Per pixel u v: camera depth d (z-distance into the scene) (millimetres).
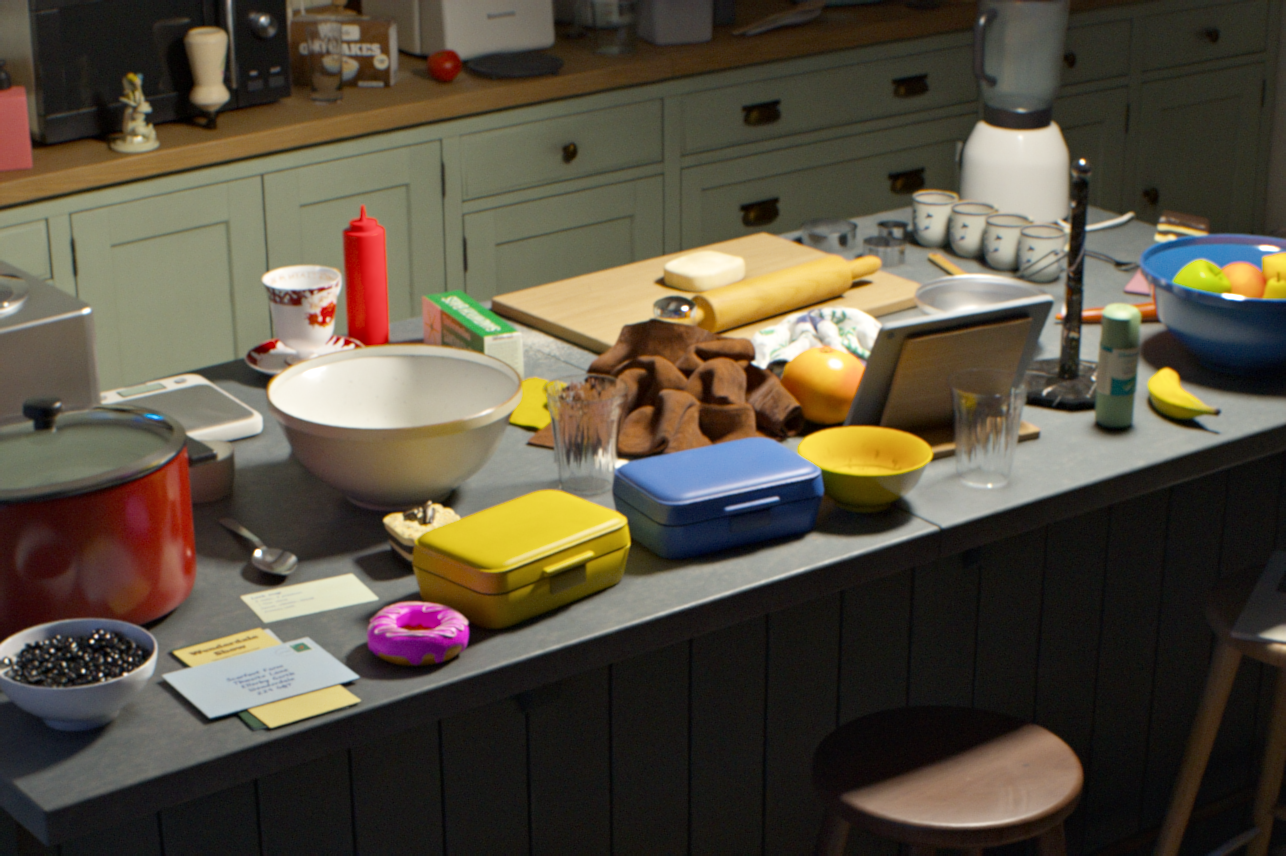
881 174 5566
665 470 2968
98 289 4597
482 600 2761
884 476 2987
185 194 4622
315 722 2605
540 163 5039
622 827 3323
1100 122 5887
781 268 3804
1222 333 3381
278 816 2999
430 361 3184
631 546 2971
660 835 3367
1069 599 3656
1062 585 3636
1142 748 3885
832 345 3422
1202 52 5982
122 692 2556
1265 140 6226
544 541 2795
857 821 3016
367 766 3046
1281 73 6172
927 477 3144
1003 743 3144
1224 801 3934
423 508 2956
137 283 4646
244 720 2610
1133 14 5805
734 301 3532
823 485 3024
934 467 3172
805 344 3421
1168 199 6118
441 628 2701
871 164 5539
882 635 3463
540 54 5040
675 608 2826
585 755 3238
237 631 2791
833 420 3268
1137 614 3757
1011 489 3110
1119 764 3867
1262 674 3992
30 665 2594
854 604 3410
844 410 3256
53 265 4527
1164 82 5947
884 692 3508
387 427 3190
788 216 5463
